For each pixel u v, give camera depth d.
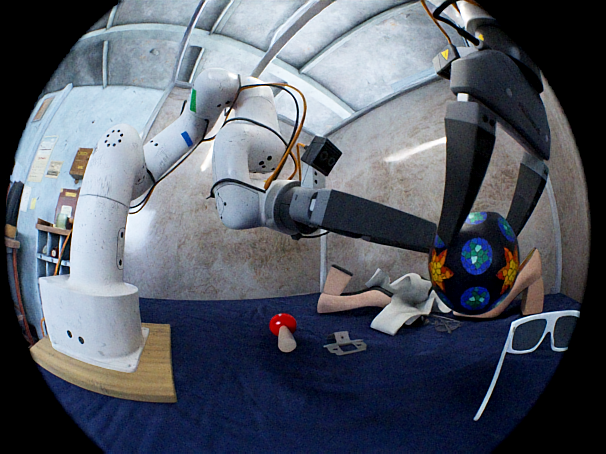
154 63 0.681
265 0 0.411
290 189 0.233
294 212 0.163
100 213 0.111
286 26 0.656
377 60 0.878
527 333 0.059
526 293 0.131
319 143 0.213
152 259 0.434
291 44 0.823
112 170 0.120
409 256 0.531
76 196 0.495
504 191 0.272
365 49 0.799
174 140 0.273
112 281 0.123
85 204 0.096
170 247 0.475
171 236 0.480
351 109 1.484
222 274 0.568
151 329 0.198
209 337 0.251
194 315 0.352
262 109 0.259
